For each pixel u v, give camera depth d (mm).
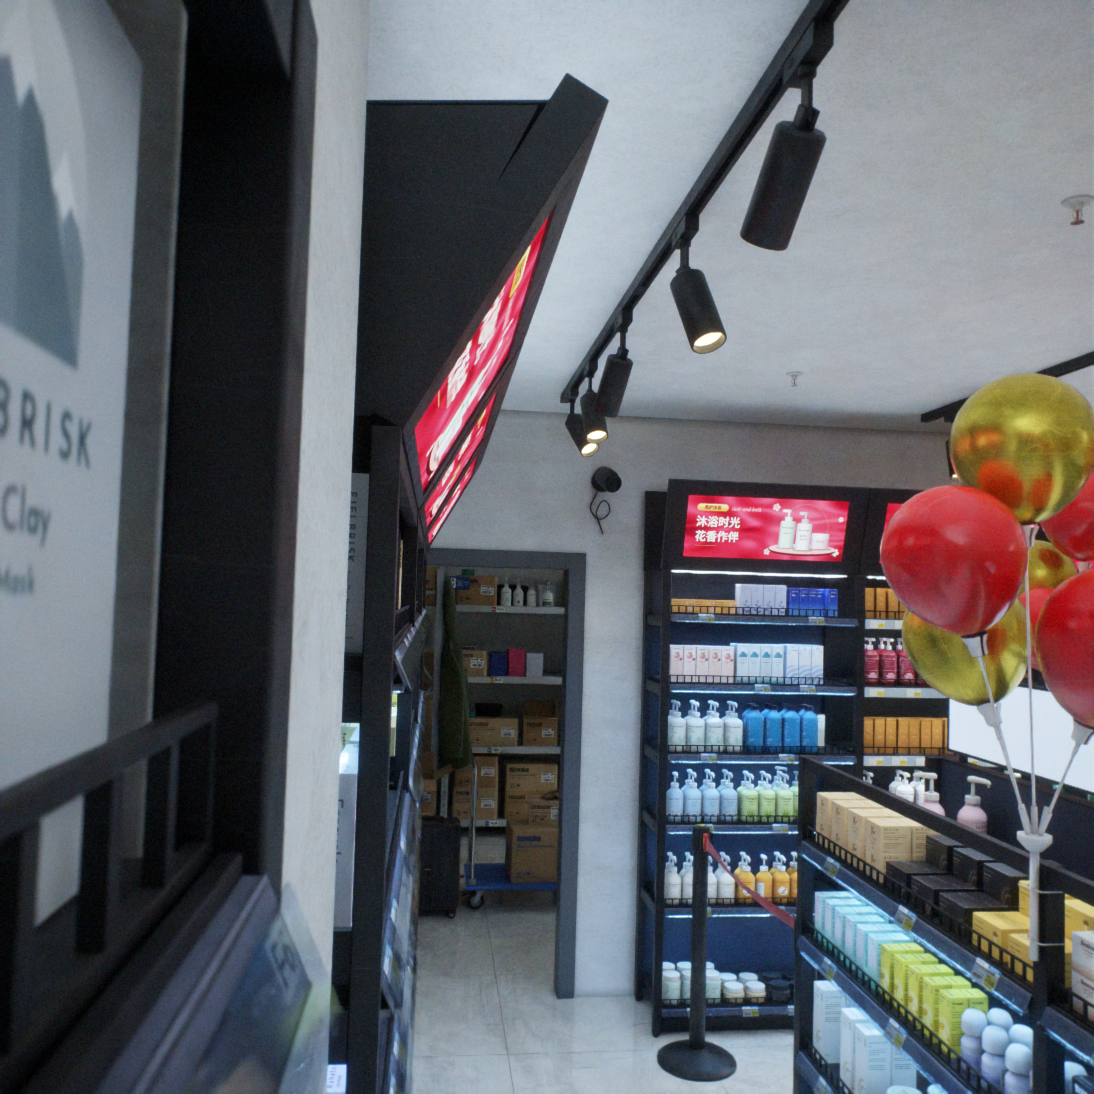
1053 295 2621
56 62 159
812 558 4191
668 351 3331
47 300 158
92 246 178
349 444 799
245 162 224
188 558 218
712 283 2603
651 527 4490
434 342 901
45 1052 119
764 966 4447
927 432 4718
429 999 4306
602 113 941
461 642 7710
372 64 1568
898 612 4283
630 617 4489
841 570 4220
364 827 841
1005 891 1780
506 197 916
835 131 1746
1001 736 1488
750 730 4142
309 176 248
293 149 226
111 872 143
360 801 842
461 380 1198
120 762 144
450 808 7515
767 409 4286
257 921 193
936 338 3074
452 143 912
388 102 906
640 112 1698
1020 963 1582
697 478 4562
